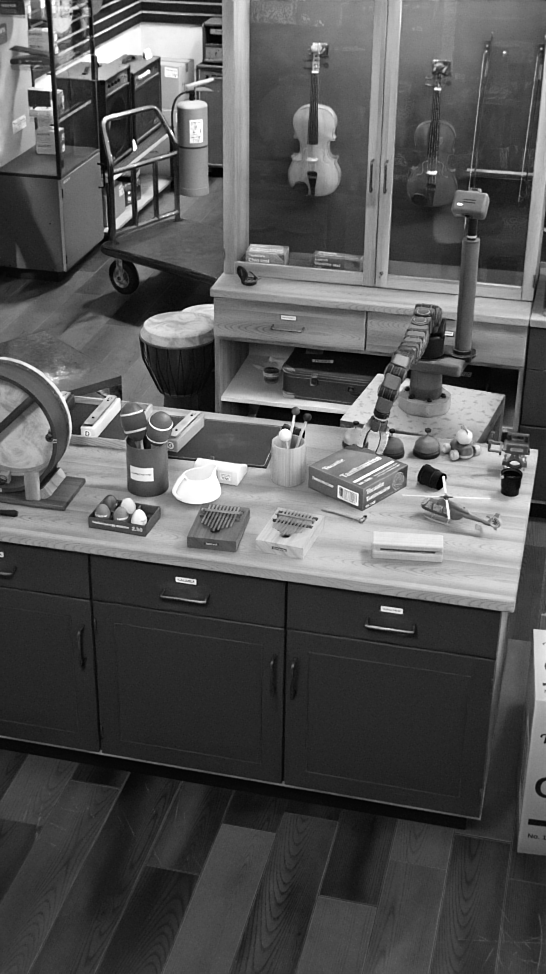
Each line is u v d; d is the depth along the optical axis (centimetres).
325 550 357.2
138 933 350.8
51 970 340.1
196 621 366.6
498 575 346.8
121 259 738.7
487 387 533.2
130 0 942.5
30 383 366.4
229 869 371.0
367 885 366.0
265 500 380.8
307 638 360.2
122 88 833.2
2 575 375.9
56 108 729.4
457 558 354.0
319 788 382.0
